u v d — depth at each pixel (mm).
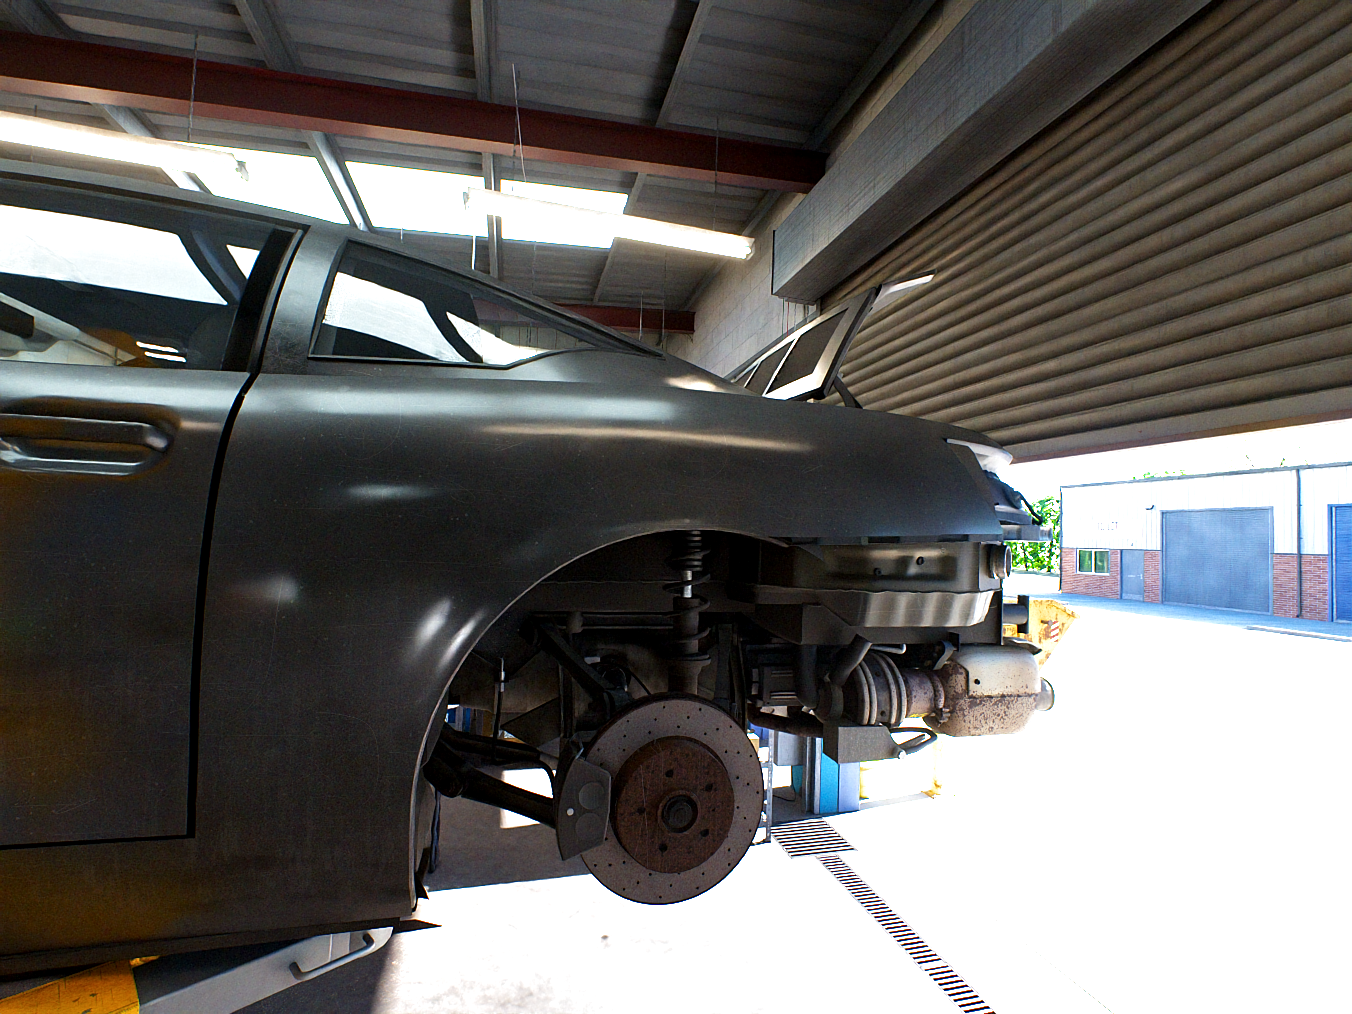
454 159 4652
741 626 1691
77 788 706
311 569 758
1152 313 2040
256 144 4399
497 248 6124
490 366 924
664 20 3440
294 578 752
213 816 736
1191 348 1916
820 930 2884
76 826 704
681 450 904
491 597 797
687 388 1000
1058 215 2436
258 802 744
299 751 752
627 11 3372
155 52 3547
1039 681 1447
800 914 3002
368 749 768
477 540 806
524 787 4373
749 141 4554
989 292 2786
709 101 4109
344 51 3616
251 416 787
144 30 3391
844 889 3235
